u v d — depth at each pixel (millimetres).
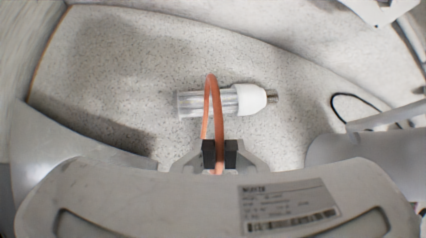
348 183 58
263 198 56
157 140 209
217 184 63
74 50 190
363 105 363
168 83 233
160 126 215
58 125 128
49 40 169
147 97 219
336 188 57
